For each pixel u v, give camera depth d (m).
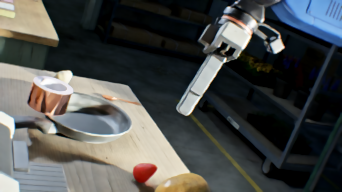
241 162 3.130
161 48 5.571
